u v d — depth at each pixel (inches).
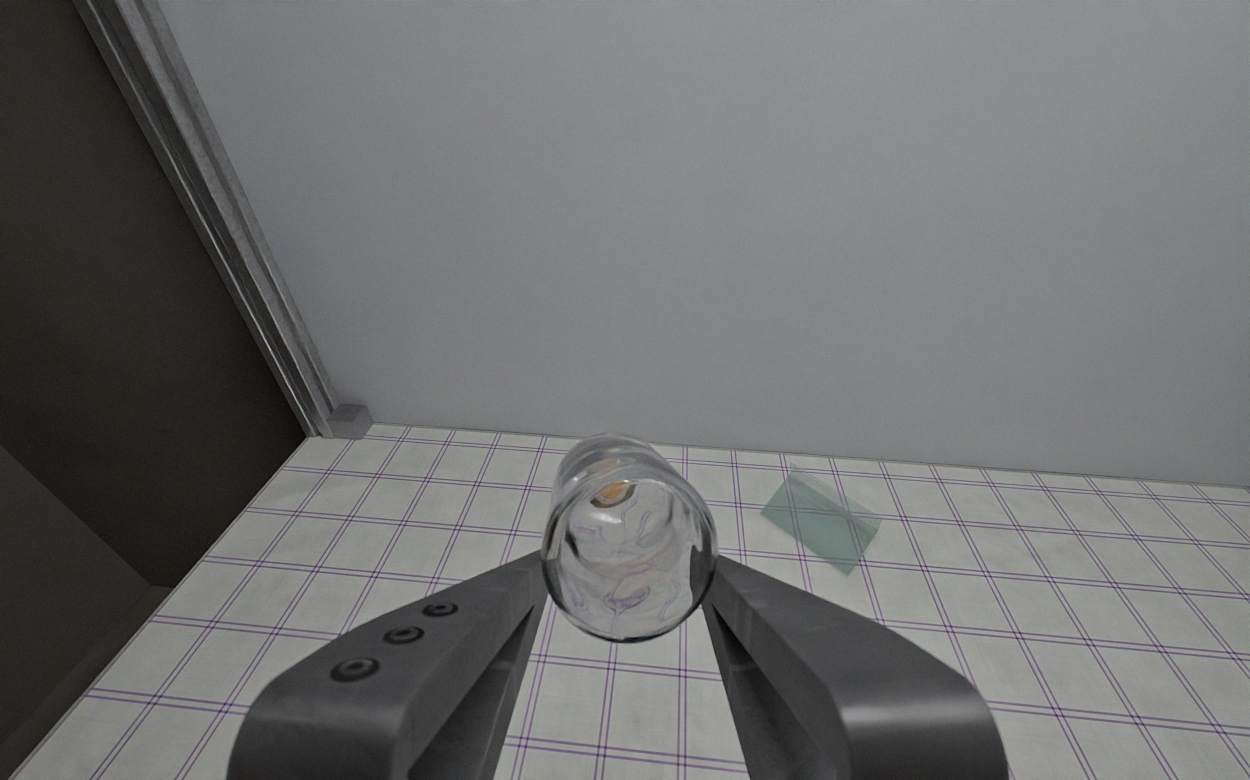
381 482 24.95
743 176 18.55
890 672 2.65
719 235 20.00
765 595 3.82
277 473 25.33
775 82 16.65
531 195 19.71
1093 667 18.41
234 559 21.47
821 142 17.62
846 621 3.31
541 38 16.50
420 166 19.42
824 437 26.02
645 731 16.63
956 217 18.74
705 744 16.36
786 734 3.68
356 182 20.04
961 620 19.75
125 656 18.29
